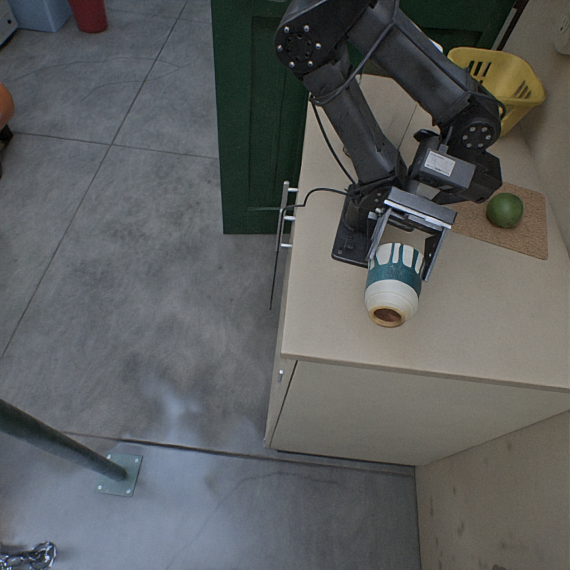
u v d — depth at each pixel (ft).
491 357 2.057
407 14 3.531
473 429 2.859
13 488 3.974
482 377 1.995
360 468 4.405
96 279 5.357
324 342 2.016
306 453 4.298
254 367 4.906
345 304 2.148
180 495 4.085
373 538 4.036
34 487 3.996
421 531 4.065
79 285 5.284
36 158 6.456
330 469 4.356
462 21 3.615
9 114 6.203
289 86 4.094
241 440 4.434
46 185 6.165
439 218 1.822
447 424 2.810
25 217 5.798
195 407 4.581
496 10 3.554
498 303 2.245
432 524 3.850
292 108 4.314
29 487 3.992
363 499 4.223
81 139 6.794
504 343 2.109
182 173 6.572
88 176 6.346
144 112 7.331
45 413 4.387
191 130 7.174
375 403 2.555
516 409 2.403
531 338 2.141
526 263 2.425
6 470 4.053
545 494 2.442
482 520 3.053
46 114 7.059
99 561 3.725
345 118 1.793
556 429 2.429
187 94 7.744
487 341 2.106
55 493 3.986
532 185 2.827
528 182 2.840
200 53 8.580
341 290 2.193
